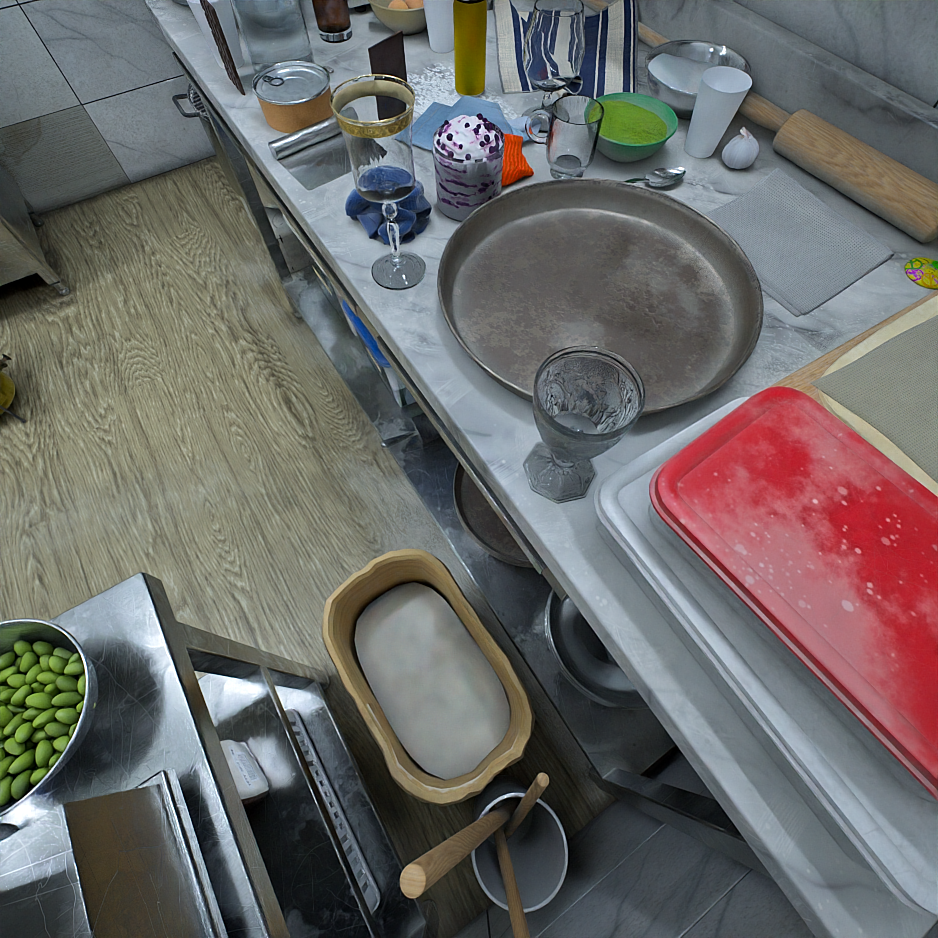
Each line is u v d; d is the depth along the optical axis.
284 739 0.777
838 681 0.325
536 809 1.080
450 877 1.095
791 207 0.721
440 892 1.083
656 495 0.390
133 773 0.458
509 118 0.846
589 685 1.012
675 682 0.447
